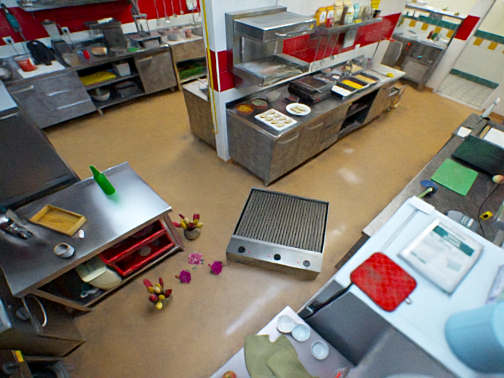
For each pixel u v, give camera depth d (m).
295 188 2.968
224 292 2.119
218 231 2.518
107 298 2.018
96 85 3.413
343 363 1.166
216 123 2.657
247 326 1.950
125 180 1.857
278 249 2.162
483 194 1.898
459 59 5.467
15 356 1.221
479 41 5.044
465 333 0.672
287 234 2.324
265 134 2.297
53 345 1.507
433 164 2.102
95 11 3.294
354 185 3.059
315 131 2.731
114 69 3.634
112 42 3.358
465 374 0.680
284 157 2.638
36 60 3.050
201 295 2.089
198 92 2.714
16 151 1.361
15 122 1.271
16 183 1.469
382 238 0.982
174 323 1.930
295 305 2.081
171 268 2.230
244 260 2.198
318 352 1.184
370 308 0.808
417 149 3.638
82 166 3.007
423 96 4.833
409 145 3.691
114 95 3.862
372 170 3.263
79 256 1.438
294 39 2.501
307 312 1.318
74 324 1.786
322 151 3.459
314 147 3.009
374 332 0.895
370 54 3.799
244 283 2.182
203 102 2.669
